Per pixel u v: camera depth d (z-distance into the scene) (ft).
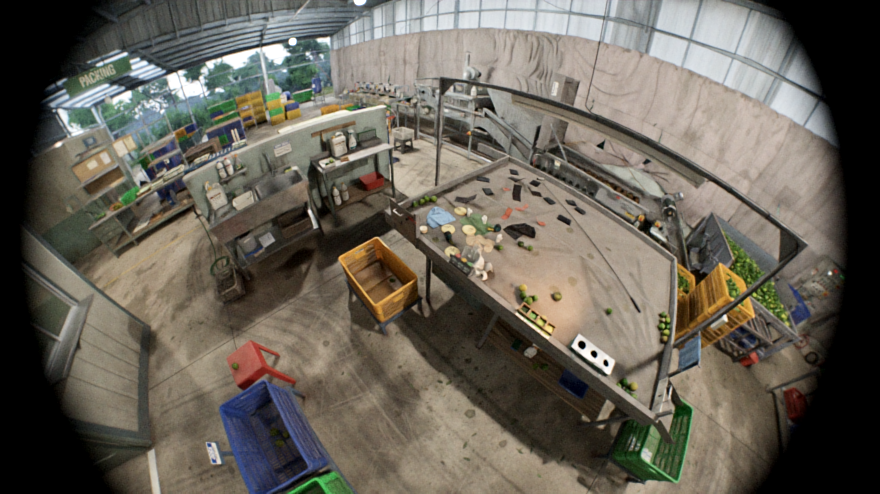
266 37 19.630
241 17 11.606
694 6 3.773
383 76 23.811
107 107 16.254
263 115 26.389
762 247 5.054
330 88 53.654
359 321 6.516
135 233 7.436
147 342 4.096
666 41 5.852
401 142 14.844
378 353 5.816
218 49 16.848
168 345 4.429
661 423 2.157
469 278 4.762
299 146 7.806
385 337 6.200
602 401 3.990
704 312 4.142
